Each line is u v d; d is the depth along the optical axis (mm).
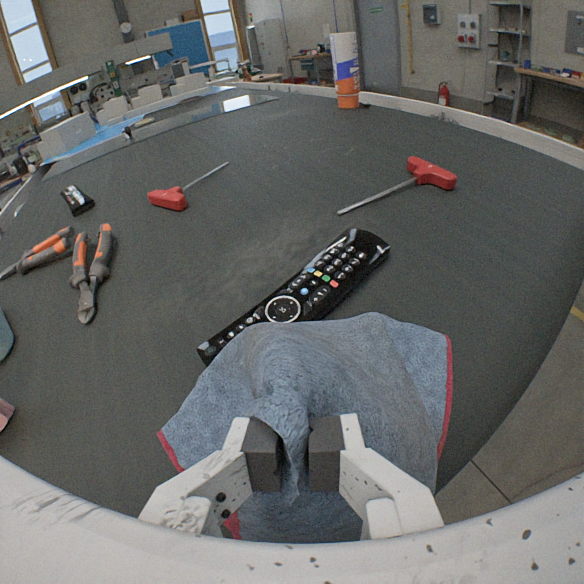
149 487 139
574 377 600
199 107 1373
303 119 797
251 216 404
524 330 176
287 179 481
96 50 6091
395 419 108
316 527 76
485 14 2187
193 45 6706
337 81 801
